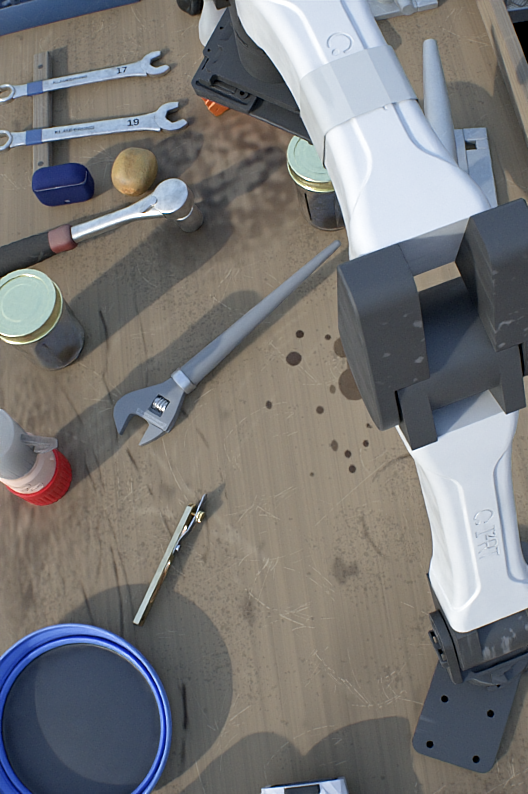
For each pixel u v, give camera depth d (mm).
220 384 851
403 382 424
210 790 718
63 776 735
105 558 806
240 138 951
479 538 524
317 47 411
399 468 795
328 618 757
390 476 793
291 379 842
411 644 738
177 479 823
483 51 948
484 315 421
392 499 786
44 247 898
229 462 821
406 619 746
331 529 784
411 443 457
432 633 650
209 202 927
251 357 856
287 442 820
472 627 583
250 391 843
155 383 862
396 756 706
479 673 643
